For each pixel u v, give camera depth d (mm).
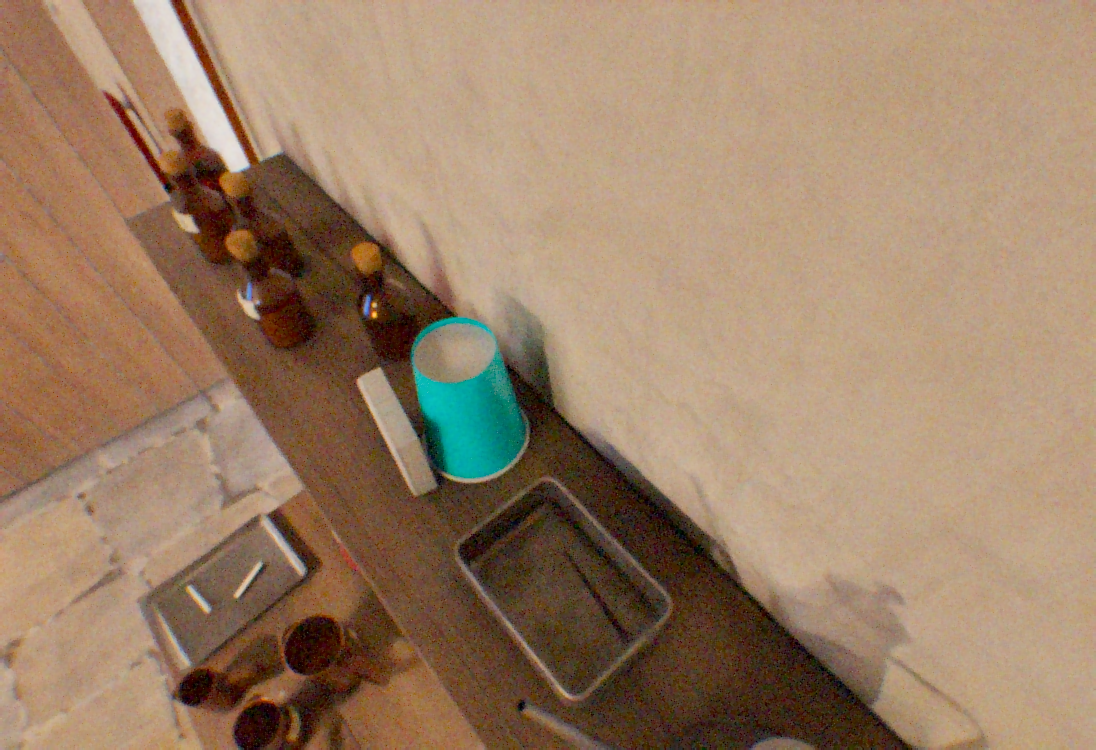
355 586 1175
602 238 327
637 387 390
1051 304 170
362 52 429
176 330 2260
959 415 214
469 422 432
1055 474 197
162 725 1793
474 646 411
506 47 299
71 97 1629
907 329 211
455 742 1015
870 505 278
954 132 165
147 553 2116
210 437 2392
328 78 508
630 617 416
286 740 958
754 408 306
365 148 532
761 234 239
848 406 254
